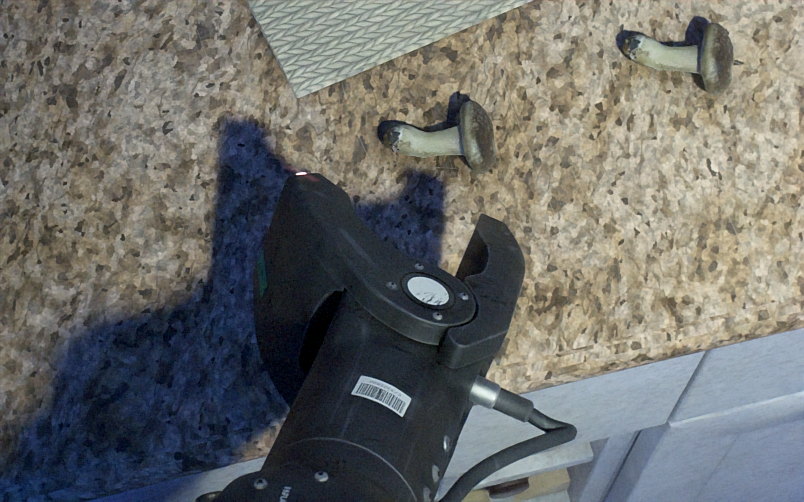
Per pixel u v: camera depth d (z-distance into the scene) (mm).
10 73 941
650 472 1146
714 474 1223
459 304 707
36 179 911
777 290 885
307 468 606
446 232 898
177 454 845
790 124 931
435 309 698
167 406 852
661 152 922
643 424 1041
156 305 877
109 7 962
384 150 921
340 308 707
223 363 863
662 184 913
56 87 937
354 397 650
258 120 929
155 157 918
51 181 910
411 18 956
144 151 919
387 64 946
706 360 962
